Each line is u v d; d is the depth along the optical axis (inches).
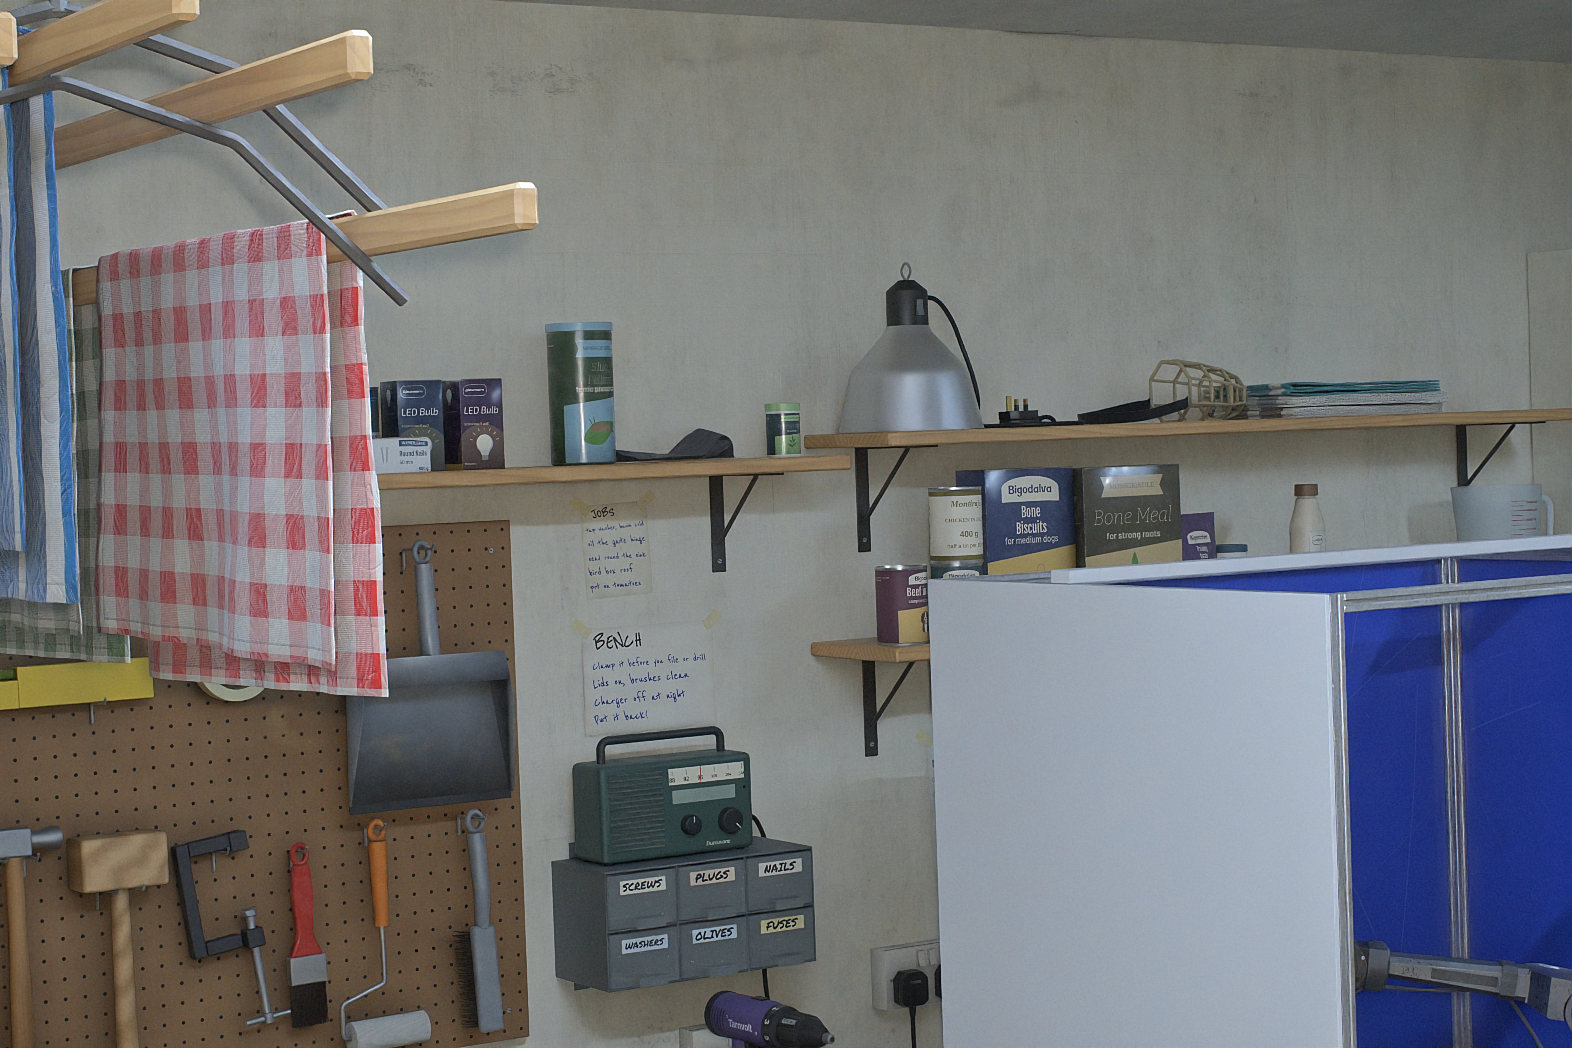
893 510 167.44
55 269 73.13
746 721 162.10
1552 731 150.39
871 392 159.81
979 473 164.60
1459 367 192.39
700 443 156.15
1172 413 178.92
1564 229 197.83
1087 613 127.06
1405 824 154.35
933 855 169.03
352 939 148.08
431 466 146.12
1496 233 194.18
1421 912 155.05
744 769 156.79
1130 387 177.08
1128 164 176.86
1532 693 151.43
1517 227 195.28
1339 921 114.98
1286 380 184.09
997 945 133.75
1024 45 172.45
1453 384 192.12
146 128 76.63
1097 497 167.87
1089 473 167.62
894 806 167.72
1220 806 120.26
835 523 165.24
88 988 140.52
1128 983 125.86
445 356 151.81
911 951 166.50
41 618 97.43
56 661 139.54
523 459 154.39
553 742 155.43
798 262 163.82
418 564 149.96
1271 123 183.15
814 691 164.56
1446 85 191.56
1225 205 181.10
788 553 163.52
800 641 164.02
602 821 152.14
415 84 150.76
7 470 74.27
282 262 79.32
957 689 135.45
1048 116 173.52
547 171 154.98
